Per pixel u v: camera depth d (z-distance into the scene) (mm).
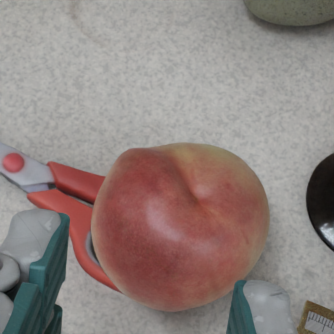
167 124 486
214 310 444
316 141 493
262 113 497
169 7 520
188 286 380
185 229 372
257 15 501
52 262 192
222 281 386
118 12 514
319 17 496
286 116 498
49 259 189
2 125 474
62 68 494
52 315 214
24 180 453
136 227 375
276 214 471
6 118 476
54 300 201
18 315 169
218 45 513
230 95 499
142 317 438
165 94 494
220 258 378
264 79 507
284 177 481
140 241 375
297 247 464
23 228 199
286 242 465
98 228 391
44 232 197
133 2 519
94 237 397
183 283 379
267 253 461
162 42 509
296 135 493
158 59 504
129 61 501
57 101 484
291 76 510
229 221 379
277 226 468
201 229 374
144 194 377
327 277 459
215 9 524
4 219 451
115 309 438
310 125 497
